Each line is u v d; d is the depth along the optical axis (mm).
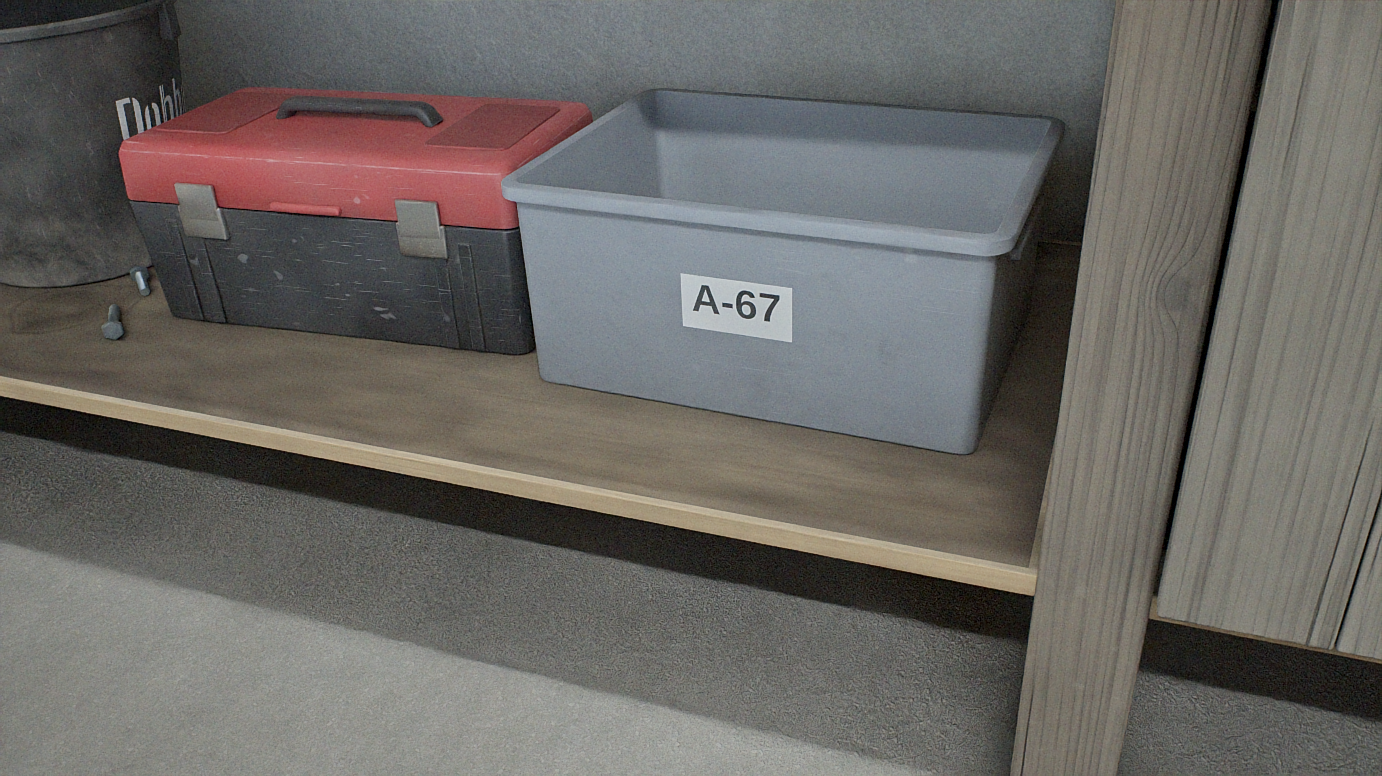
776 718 946
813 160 1104
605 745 928
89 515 1239
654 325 926
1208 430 636
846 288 843
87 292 1209
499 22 1366
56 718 978
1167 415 662
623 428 930
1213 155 587
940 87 1221
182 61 1561
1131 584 723
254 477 1291
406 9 1402
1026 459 868
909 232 793
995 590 1075
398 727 954
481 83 1414
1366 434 606
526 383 1001
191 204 1054
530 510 1215
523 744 932
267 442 955
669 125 1145
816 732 931
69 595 1121
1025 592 760
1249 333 603
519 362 1035
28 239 1181
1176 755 896
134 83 1163
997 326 867
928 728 930
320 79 1496
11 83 1088
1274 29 542
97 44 1114
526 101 1119
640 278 909
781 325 879
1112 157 605
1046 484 840
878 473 860
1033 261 1040
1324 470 624
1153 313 636
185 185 1045
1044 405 936
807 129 1092
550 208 910
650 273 903
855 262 830
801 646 1019
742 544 1150
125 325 1135
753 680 985
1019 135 1018
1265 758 890
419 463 904
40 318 1157
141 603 1106
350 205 1011
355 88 1483
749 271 868
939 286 814
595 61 1347
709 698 969
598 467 881
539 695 979
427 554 1156
